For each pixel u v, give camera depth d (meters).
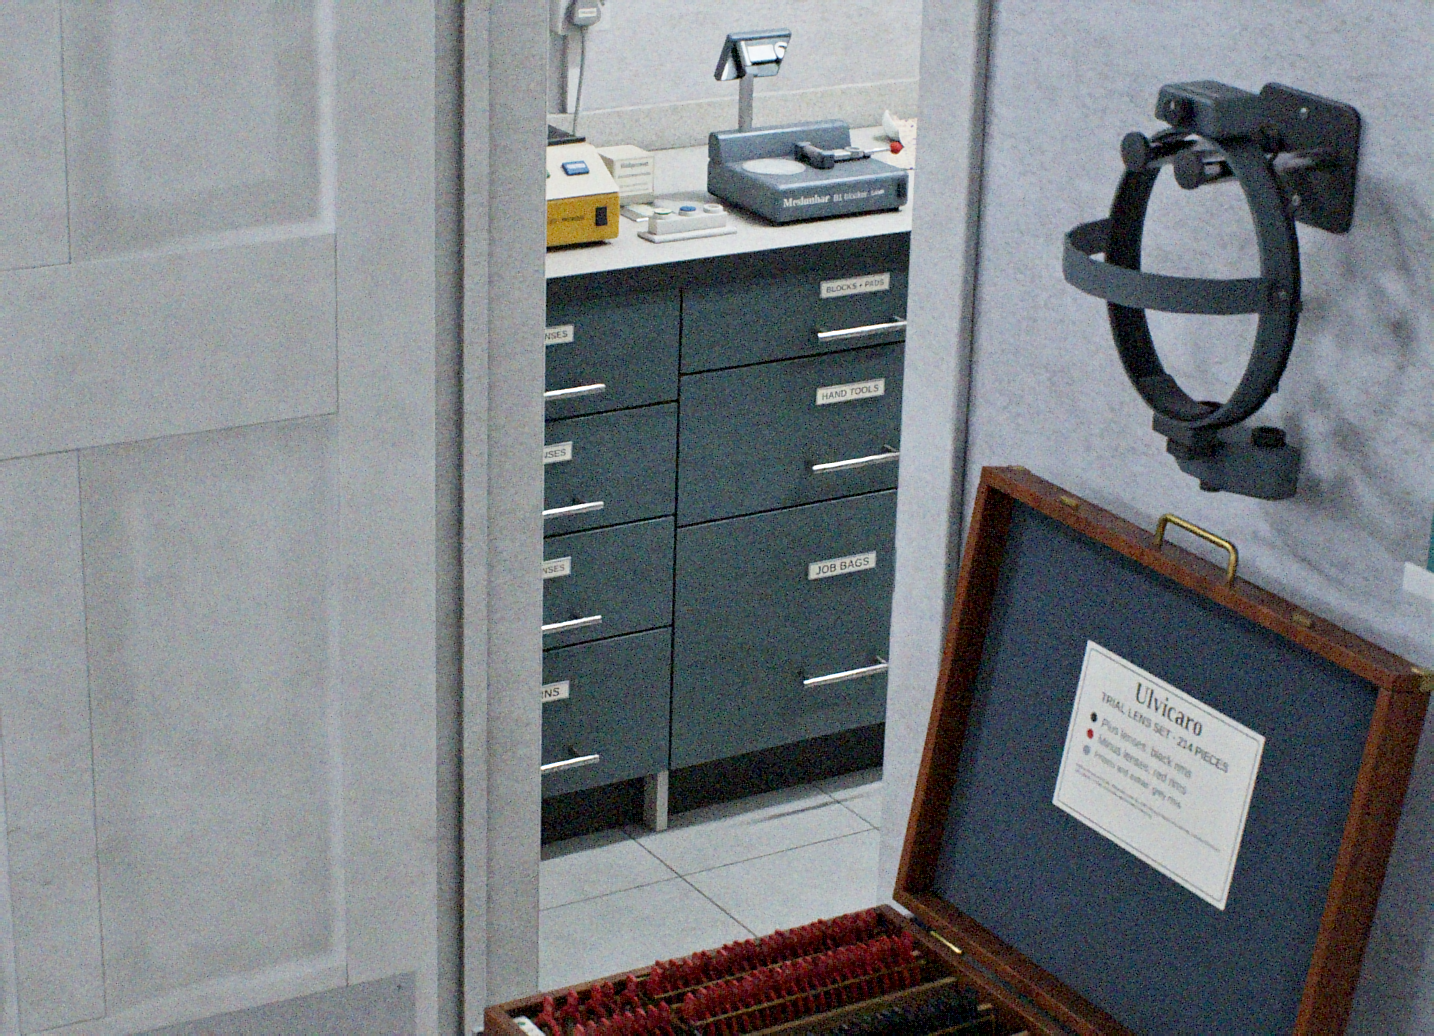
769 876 4.284
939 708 2.375
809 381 4.276
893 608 2.638
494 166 3.360
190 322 3.186
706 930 4.128
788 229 4.243
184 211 3.156
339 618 3.387
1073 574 2.286
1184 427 2.090
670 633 4.288
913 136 4.762
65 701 3.254
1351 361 2.087
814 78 4.800
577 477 4.126
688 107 4.673
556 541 4.140
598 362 4.086
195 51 3.098
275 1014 3.508
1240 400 2.042
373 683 3.433
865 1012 2.292
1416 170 2.002
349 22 3.165
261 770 3.403
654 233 4.168
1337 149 2.055
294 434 3.299
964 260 2.442
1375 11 2.011
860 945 2.309
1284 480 2.096
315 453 3.319
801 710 4.454
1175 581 2.190
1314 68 2.072
